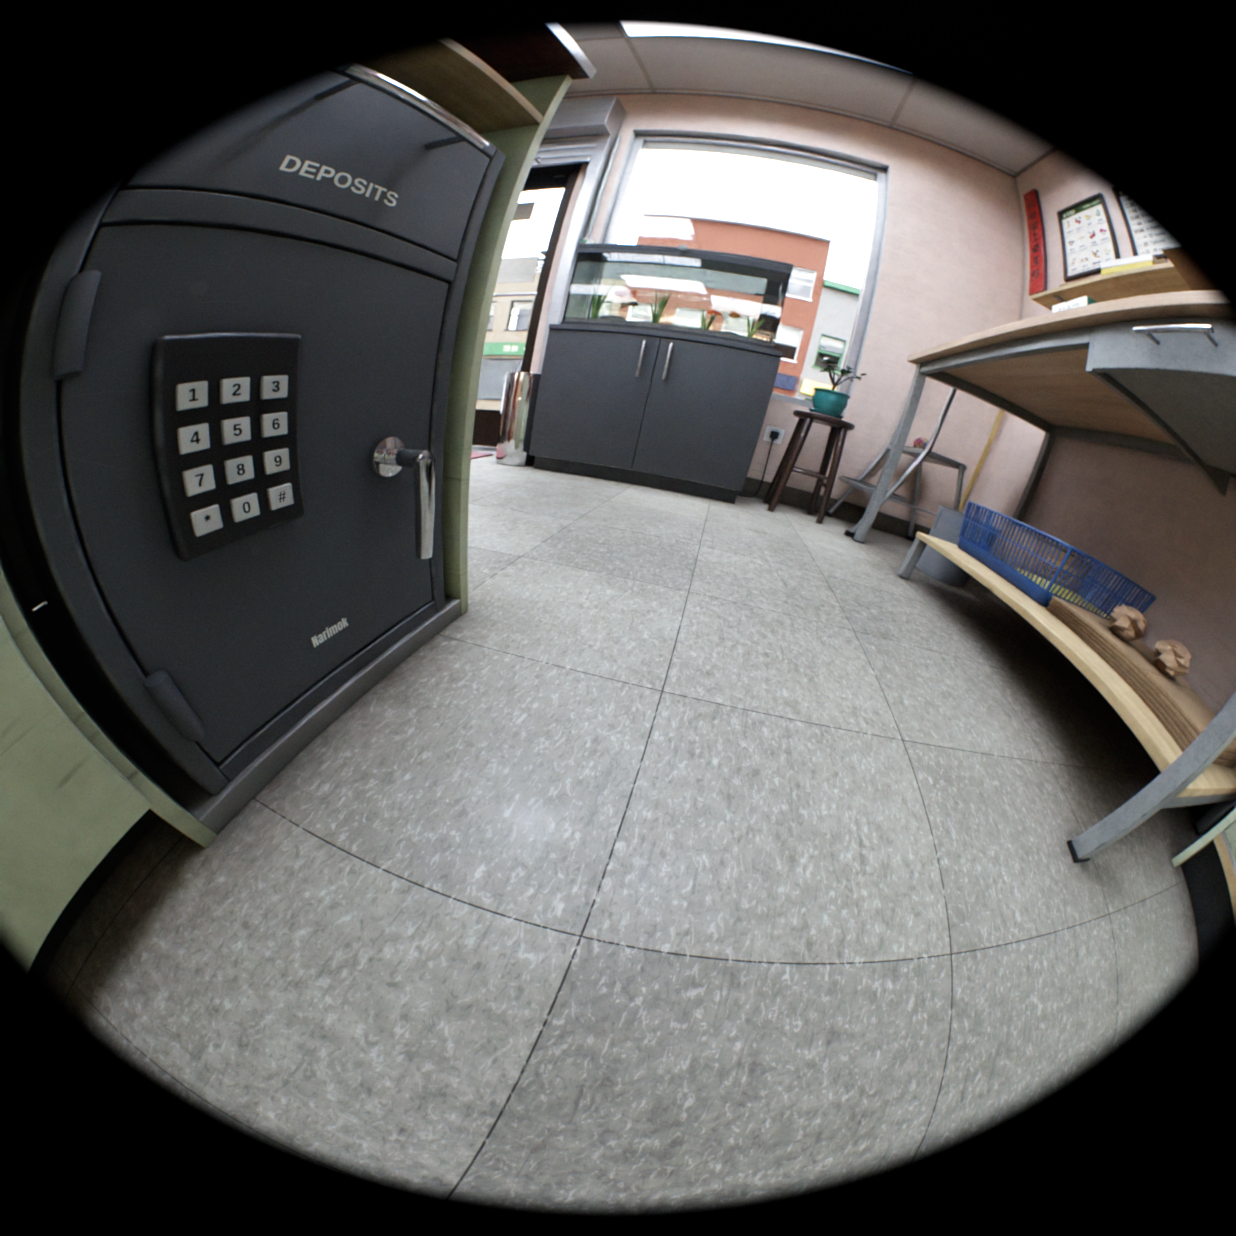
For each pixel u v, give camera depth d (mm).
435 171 126
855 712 461
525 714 393
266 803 237
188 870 155
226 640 208
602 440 1475
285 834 219
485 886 227
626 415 1396
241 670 226
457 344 329
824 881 251
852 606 776
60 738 76
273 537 226
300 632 278
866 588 898
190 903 132
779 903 234
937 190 516
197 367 109
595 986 168
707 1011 151
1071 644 411
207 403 127
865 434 1512
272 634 250
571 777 332
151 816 169
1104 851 215
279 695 267
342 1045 84
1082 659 367
